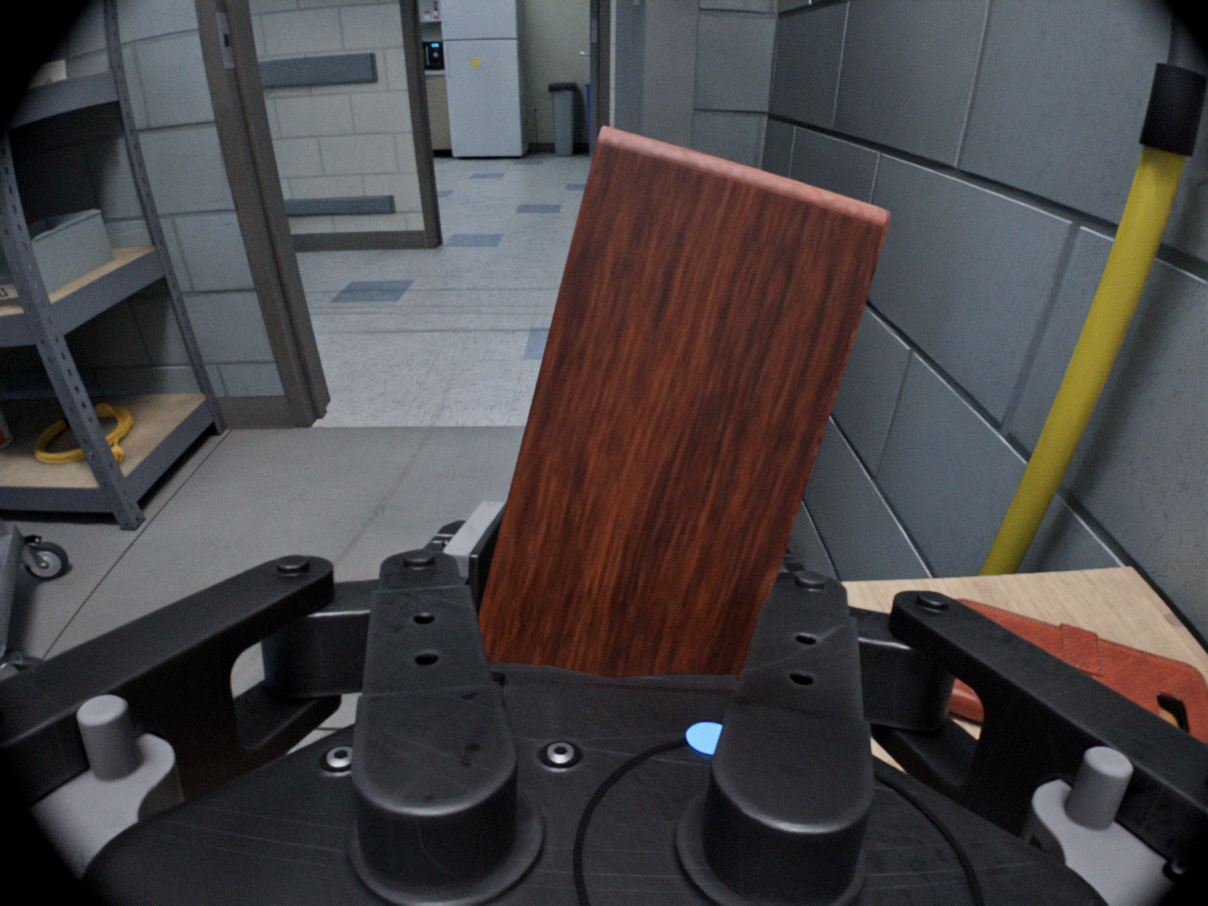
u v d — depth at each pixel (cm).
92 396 160.0
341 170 308.6
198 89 122.1
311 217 320.6
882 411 80.9
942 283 65.6
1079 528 45.6
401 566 9.5
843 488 94.2
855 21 83.8
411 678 5.7
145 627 6.9
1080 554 45.4
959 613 9.0
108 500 125.7
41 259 106.9
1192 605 34.6
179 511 136.9
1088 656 30.2
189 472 150.3
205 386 158.7
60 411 152.5
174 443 145.8
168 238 139.5
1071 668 7.4
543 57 661.6
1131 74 37.2
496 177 546.0
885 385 79.9
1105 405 42.8
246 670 101.0
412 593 7.5
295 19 267.7
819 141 101.4
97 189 131.2
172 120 125.0
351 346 218.9
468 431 170.3
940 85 63.2
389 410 179.5
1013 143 51.9
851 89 87.1
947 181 63.4
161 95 121.8
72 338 151.4
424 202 319.7
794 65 112.2
